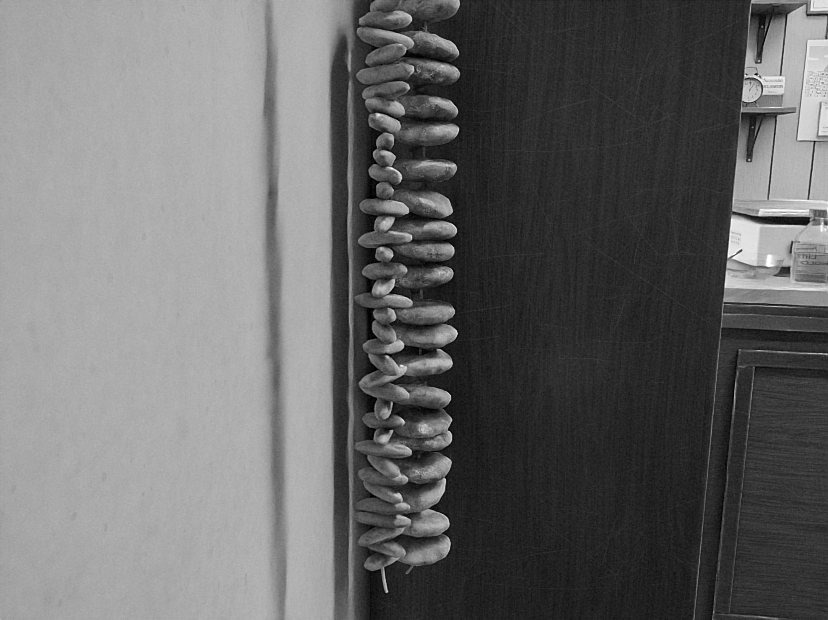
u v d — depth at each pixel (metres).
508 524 0.654
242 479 0.386
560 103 0.583
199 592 0.342
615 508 0.636
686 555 0.634
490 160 0.600
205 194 0.329
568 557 0.651
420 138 0.514
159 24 0.285
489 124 0.595
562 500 0.642
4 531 0.214
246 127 0.370
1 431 0.211
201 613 0.345
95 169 0.249
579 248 0.601
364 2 0.585
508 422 0.637
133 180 0.272
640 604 0.648
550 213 0.600
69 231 0.237
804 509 1.528
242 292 0.375
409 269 0.540
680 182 0.580
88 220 0.246
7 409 0.213
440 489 0.572
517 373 0.628
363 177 0.608
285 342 0.441
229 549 0.374
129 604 0.282
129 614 0.283
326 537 0.548
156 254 0.290
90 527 0.255
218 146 0.340
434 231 0.526
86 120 0.243
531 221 0.603
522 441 0.638
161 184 0.292
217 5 0.332
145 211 0.281
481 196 0.606
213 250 0.340
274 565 0.440
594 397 0.621
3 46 0.205
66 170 0.234
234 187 0.359
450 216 0.613
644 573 0.643
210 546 0.351
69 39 0.232
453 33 0.587
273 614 0.442
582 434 0.629
